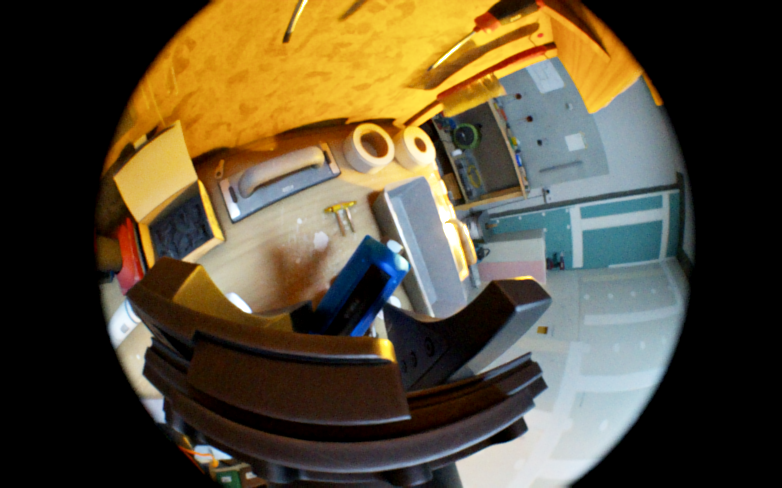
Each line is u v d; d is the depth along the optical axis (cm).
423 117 45.9
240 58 7.5
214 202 20.0
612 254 95.6
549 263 150.7
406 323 8.8
